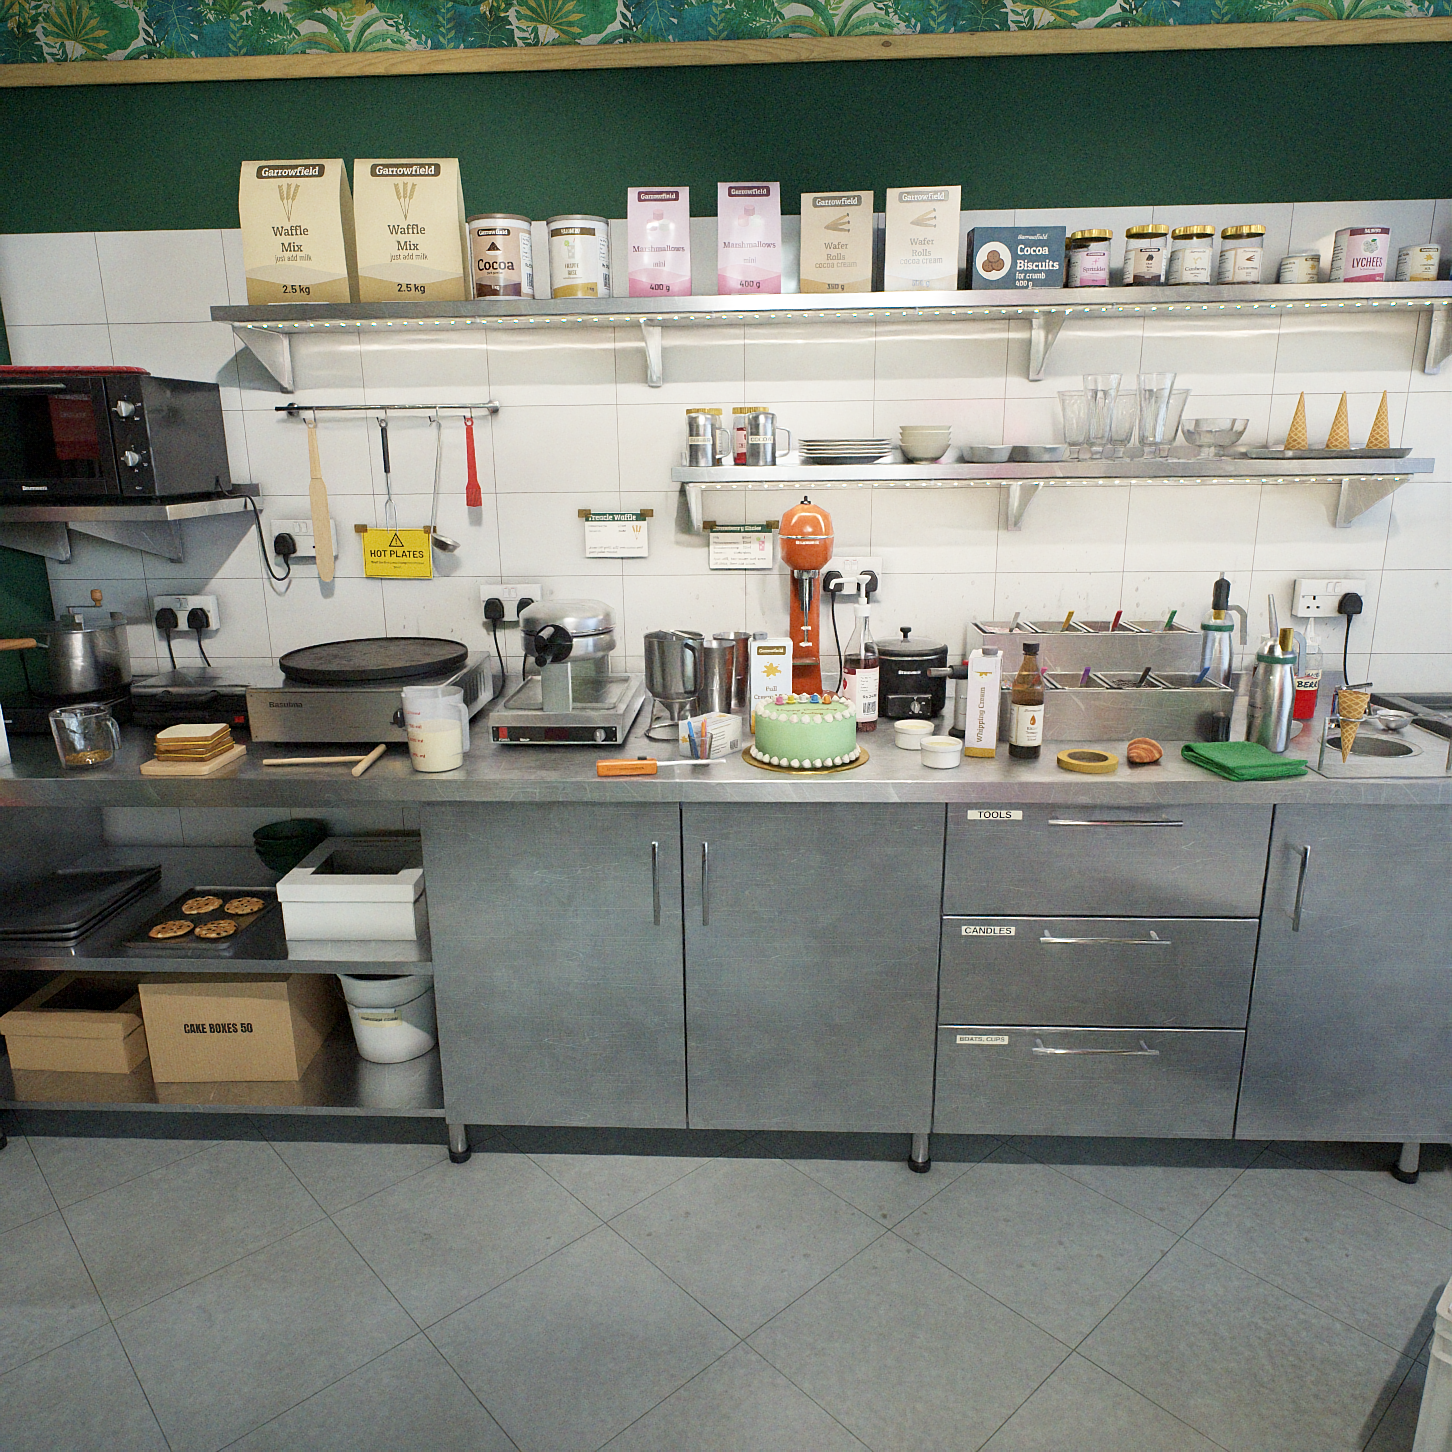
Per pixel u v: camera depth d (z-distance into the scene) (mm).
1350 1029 2093
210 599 2654
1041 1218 2155
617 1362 1830
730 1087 2195
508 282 2247
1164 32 2264
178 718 2411
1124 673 2373
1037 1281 1994
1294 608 2548
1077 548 2560
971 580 2591
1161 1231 2116
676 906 2099
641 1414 1731
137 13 2369
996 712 2101
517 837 2079
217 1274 2038
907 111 2342
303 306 2241
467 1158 2353
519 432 2556
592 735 2220
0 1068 2442
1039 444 2504
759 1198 2224
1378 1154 2334
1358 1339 1856
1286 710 2107
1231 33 2259
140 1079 2391
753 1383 1785
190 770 2081
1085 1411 1726
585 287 2270
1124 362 2450
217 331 2532
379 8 2343
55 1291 2002
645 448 2551
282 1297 1980
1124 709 2223
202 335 2536
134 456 2232
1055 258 2225
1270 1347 1842
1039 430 2496
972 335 2451
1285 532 2526
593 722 2221
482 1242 2111
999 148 2352
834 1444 1675
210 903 2444
